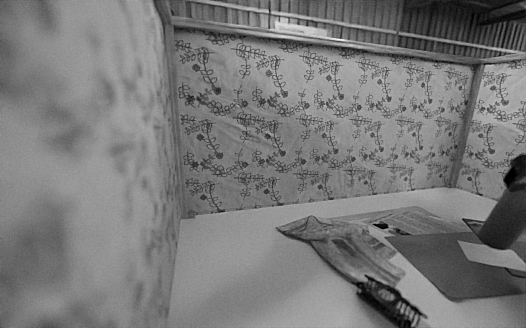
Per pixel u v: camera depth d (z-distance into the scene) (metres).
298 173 0.795
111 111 0.178
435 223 0.707
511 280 0.475
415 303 0.413
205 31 0.600
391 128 0.873
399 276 0.473
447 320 0.381
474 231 0.658
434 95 0.899
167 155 0.483
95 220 0.140
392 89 0.830
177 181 0.655
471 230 0.673
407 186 0.978
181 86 0.615
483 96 0.928
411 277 0.477
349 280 0.463
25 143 0.087
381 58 0.784
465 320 0.382
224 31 0.600
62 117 0.112
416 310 0.364
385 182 0.933
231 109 0.671
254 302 0.405
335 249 0.503
